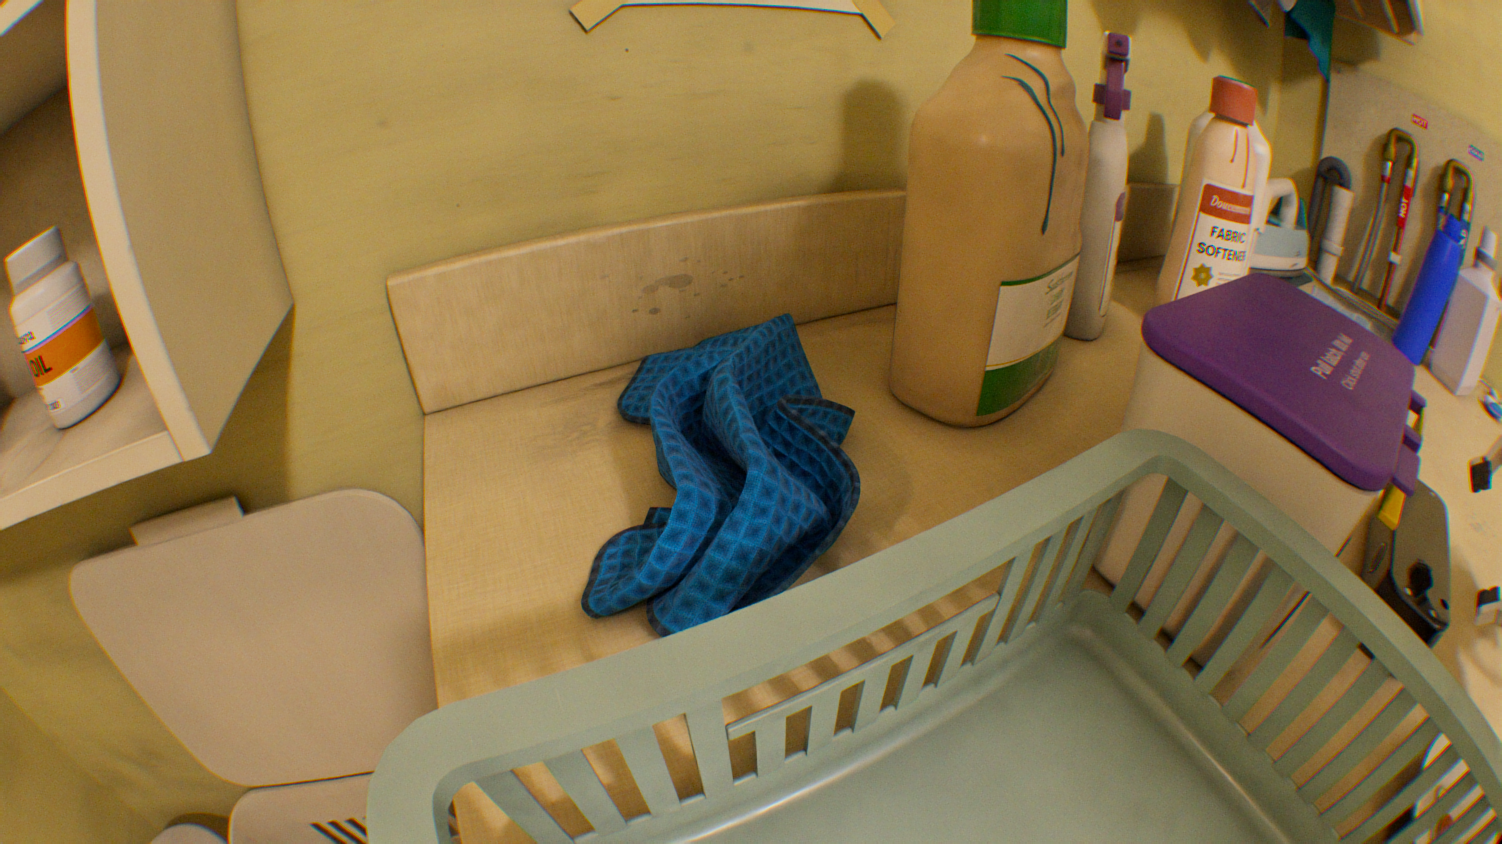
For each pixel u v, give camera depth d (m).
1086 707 0.189
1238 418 0.159
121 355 0.243
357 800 0.487
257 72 0.239
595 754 0.193
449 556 0.276
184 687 0.360
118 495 0.303
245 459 0.350
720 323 0.443
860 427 0.356
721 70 0.362
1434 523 0.171
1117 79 0.334
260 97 0.248
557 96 0.331
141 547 0.308
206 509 0.327
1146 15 0.465
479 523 0.296
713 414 0.283
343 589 0.396
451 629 0.239
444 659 0.225
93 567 0.287
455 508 0.306
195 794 0.473
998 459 0.325
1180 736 0.167
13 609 0.260
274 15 0.226
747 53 0.362
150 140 0.140
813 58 0.380
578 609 0.251
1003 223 0.276
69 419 0.171
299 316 0.326
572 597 0.256
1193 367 0.172
